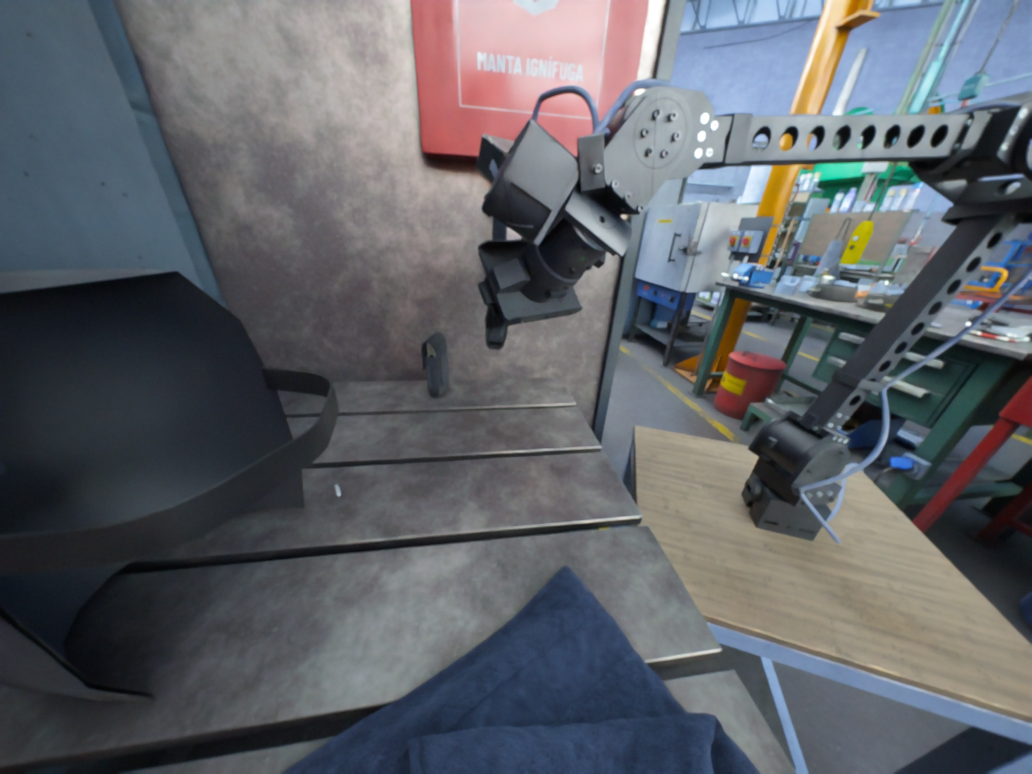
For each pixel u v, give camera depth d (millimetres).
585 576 325
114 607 282
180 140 526
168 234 497
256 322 668
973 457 1140
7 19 328
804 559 494
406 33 506
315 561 328
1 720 218
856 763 800
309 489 414
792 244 4490
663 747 193
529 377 816
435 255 657
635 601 305
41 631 247
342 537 354
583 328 775
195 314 277
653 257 3145
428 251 652
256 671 247
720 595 439
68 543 148
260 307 656
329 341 706
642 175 252
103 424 292
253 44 489
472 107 518
